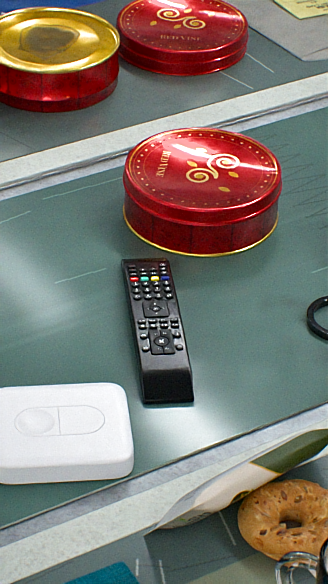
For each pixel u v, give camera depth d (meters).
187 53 1.919
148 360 1.460
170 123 1.841
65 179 1.750
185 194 1.621
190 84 1.918
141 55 1.938
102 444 1.355
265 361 1.494
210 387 1.461
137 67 1.949
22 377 1.464
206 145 1.702
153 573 1.262
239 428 1.415
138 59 1.944
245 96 1.899
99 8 2.078
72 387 1.416
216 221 1.605
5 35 1.895
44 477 1.343
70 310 1.550
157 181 1.640
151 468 1.369
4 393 1.406
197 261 1.624
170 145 1.700
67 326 1.529
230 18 1.999
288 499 1.301
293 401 1.448
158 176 1.648
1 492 1.339
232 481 1.265
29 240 1.646
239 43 1.955
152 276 1.567
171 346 1.475
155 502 1.328
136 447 1.390
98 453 1.346
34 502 1.330
